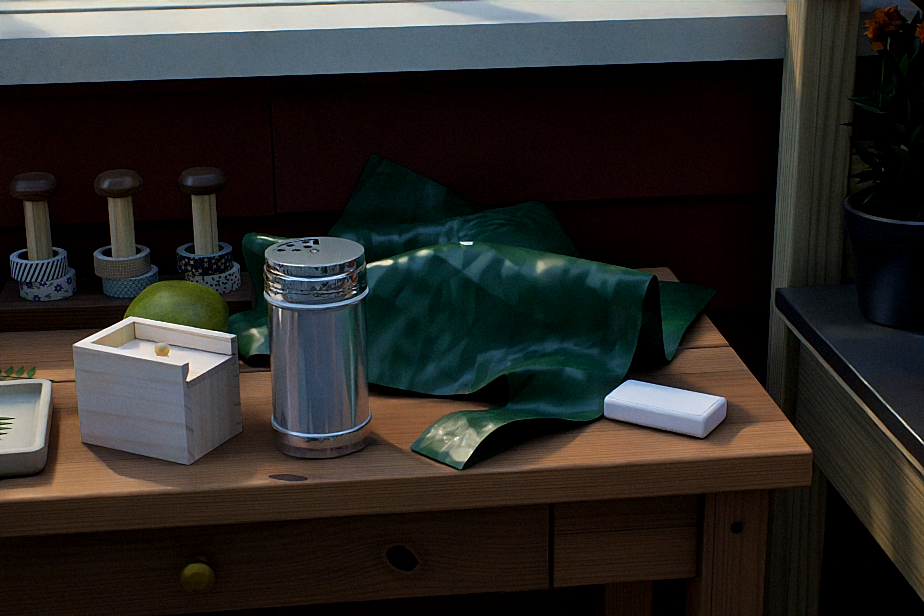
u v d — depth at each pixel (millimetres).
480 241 1292
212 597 1062
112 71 1266
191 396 1029
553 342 1141
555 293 1131
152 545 1046
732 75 1385
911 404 1117
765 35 1320
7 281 1320
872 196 1264
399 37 1285
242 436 1077
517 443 1060
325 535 1058
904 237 1213
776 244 1374
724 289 1439
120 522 1007
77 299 1278
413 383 1135
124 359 1034
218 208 1359
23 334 1259
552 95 1370
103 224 1360
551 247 1298
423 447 1047
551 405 1105
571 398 1104
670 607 1534
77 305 1265
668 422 1073
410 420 1099
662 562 1097
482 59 1298
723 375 1169
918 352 1207
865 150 1272
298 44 1277
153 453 1046
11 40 1250
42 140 1329
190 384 1026
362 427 1050
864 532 1540
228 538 1050
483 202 1385
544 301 1135
